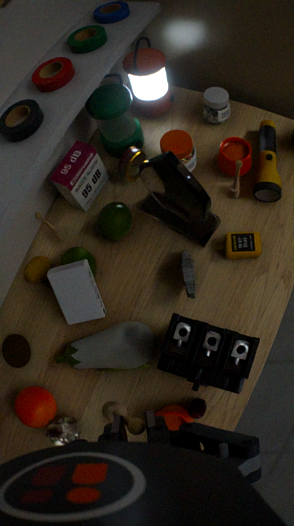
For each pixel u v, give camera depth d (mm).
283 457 1181
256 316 525
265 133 568
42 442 526
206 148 626
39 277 575
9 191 362
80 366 514
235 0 409
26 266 578
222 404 496
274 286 533
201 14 478
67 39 409
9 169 372
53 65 400
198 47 574
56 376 556
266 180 530
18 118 396
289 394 1260
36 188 586
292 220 557
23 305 603
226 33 503
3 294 608
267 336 513
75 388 544
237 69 590
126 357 473
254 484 1168
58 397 545
